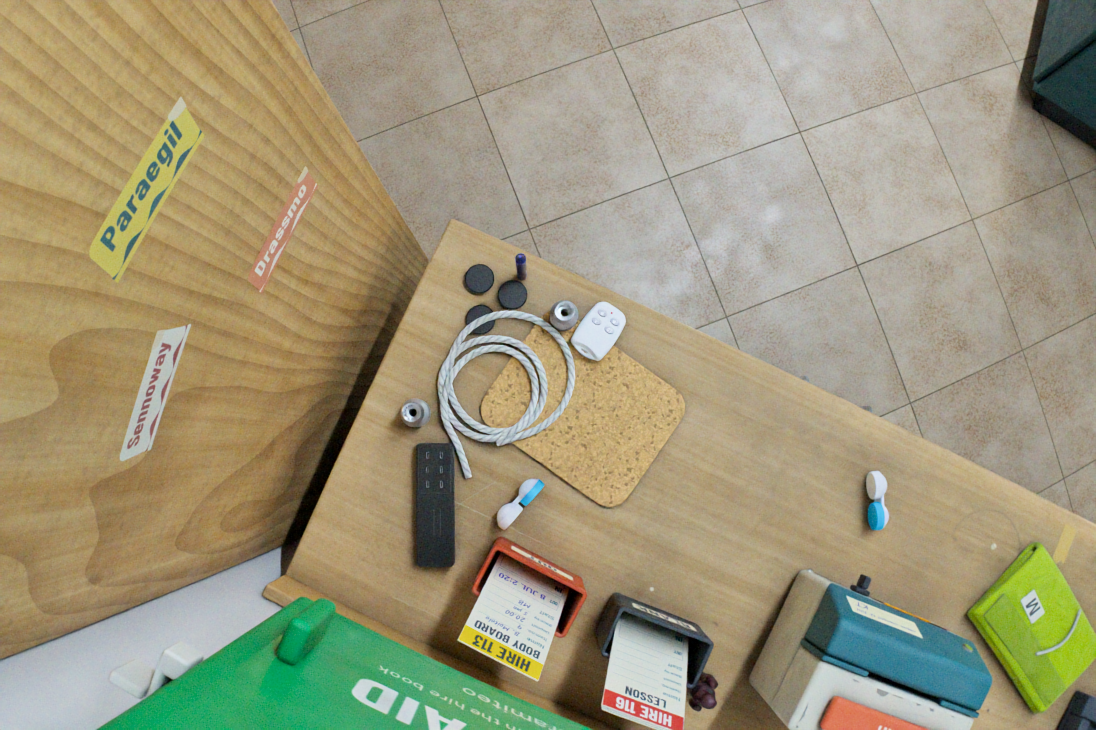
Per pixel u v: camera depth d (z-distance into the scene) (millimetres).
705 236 1862
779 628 874
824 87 1897
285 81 521
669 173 1876
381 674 439
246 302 624
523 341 931
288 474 955
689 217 1867
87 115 341
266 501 911
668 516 917
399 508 918
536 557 885
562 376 927
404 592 909
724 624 906
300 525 1125
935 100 1896
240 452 757
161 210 445
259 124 514
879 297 1850
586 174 1876
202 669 336
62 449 439
